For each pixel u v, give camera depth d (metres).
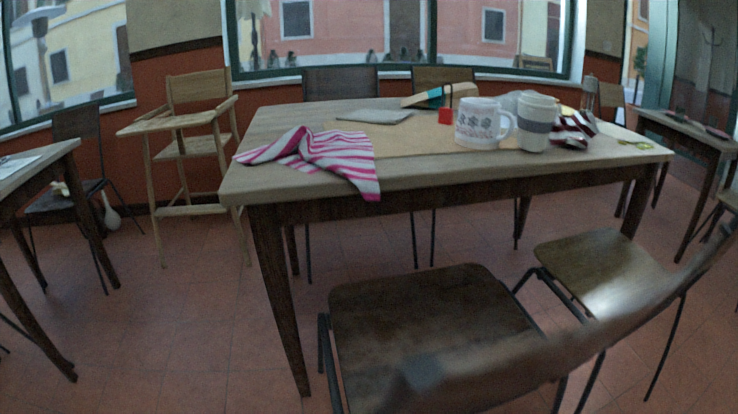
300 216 0.603
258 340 1.087
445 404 0.189
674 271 1.175
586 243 0.796
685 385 0.614
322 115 0.967
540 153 0.641
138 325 1.089
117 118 1.627
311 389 0.908
